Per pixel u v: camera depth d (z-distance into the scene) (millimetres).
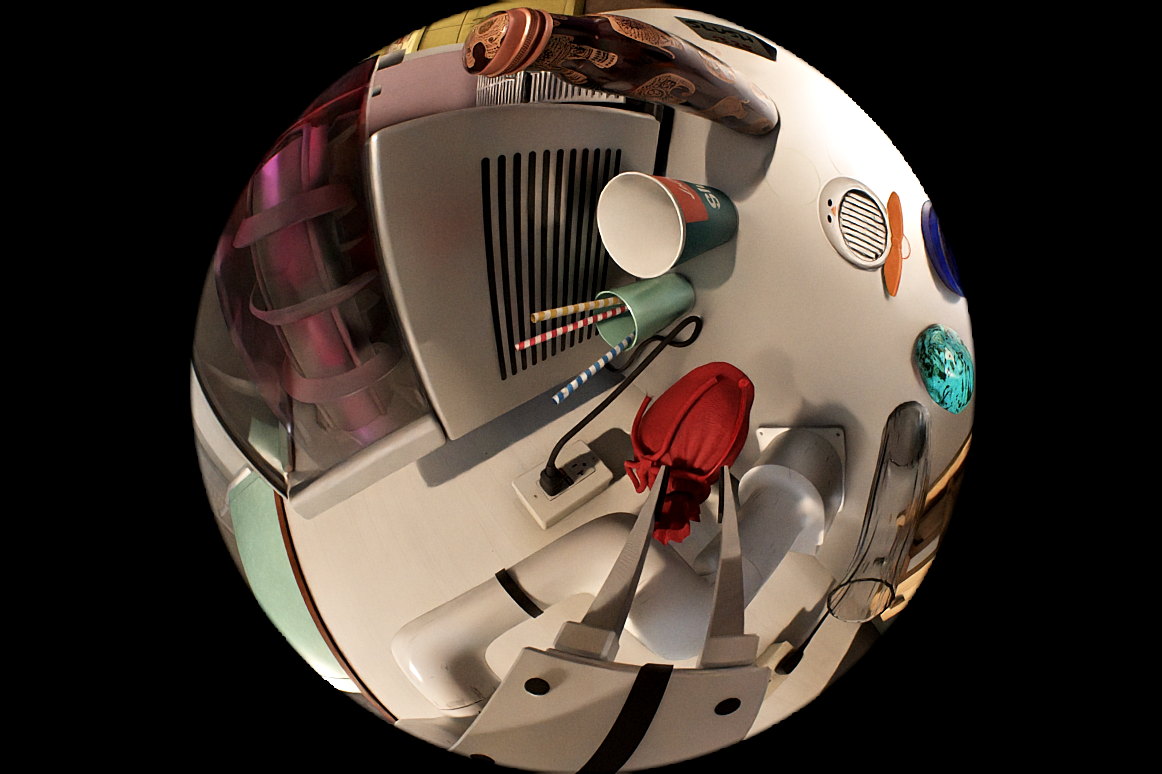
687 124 244
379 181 147
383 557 347
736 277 311
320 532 339
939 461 130
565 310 281
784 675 195
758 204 244
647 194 269
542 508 395
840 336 234
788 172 195
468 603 183
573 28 58
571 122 201
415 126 132
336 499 282
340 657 181
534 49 65
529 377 395
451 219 207
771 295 285
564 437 348
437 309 253
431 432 339
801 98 117
